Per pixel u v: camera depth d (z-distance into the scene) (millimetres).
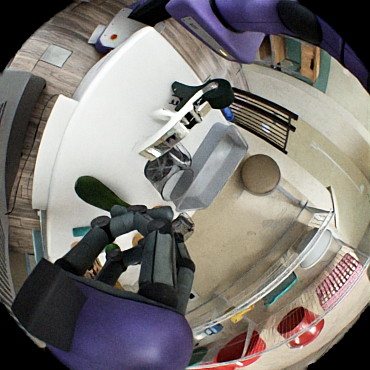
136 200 389
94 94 160
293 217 636
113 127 224
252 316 606
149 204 440
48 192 196
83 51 405
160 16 299
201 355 552
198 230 927
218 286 785
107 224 94
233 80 1441
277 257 642
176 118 202
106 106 189
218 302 691
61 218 237
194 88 205
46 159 166
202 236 906
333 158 1126
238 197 790
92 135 204
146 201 422
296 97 1127
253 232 747
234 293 720
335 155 1104
